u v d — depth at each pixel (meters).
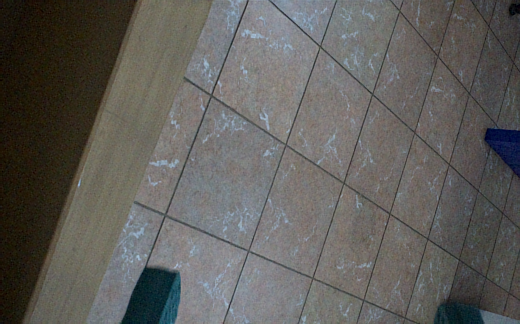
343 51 2.013
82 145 0.289
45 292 0.422
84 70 0.310
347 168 2.094
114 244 0.458
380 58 2.170
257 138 1.764
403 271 2.436
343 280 2.144
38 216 0.294
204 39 1.586
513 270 3.265
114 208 0.455
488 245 3.000
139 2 0.301
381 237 2.294
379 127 2.210
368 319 2.286
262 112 1.768
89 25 0.322
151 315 0.165
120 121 0.451
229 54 1.654
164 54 0.473
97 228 0.446
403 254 2.422
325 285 2.071
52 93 0.325
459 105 2.636
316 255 2.019
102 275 0.453
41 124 0.322
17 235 0.301
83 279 0.442
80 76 0.311
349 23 2.021
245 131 1.727
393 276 2.384
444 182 2.608
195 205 1.621
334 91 2.000
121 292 1.480
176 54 0.482
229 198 1.708
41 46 0.352
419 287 2.543
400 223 2.382
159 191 1.532
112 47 0.299
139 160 0.467
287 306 1.938
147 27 0.460
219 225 1.691
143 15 0.456
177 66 0.484
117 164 0.453
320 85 1.945
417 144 2.415
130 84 0.454
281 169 1.852
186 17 0.485
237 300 1.772
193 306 1.652
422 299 2.572
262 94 1.761
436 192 2.566
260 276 1.833
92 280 0.448
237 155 1.713
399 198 2.358
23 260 0.290
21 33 0.376
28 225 0.297
